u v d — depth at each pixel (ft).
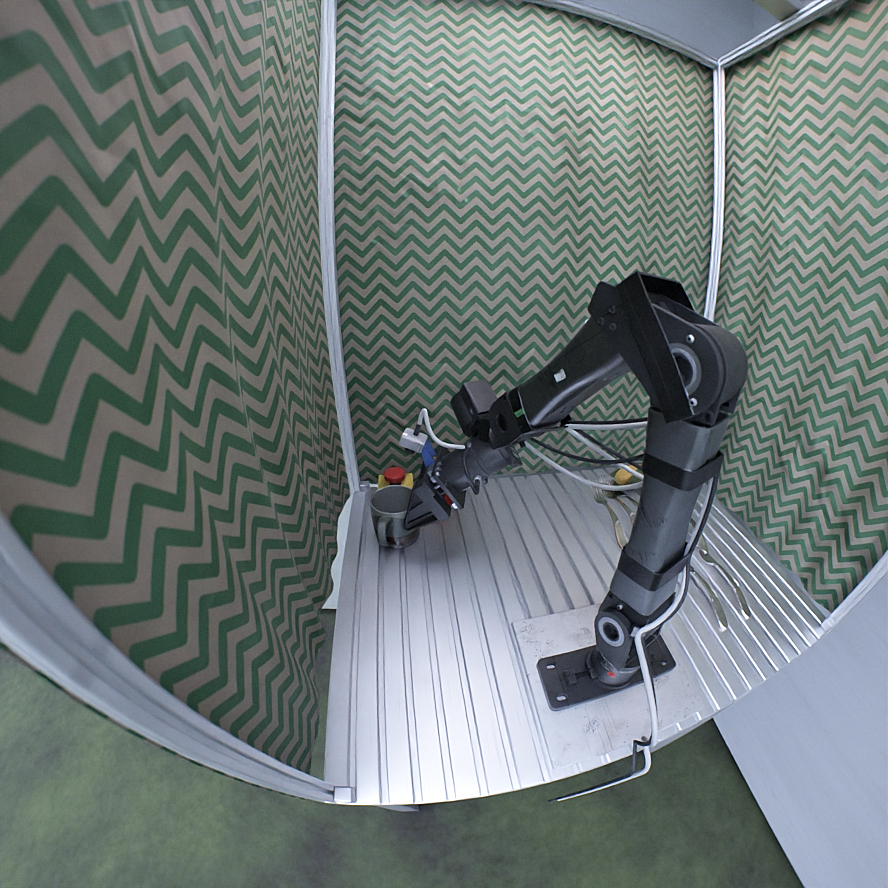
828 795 0.835
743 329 1.759
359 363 2.029
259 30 0.475
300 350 1.443
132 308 0.386
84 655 0.191
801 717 1.292
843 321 0.960
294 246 1.263
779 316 1.396
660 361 0.655
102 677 0.197
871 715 0.806
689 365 0.594
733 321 1.815
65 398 0.267
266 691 0.702
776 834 1.025
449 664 1.265
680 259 1.859
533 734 0.983
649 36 0.971
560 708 1.000
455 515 2.213
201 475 0.655
